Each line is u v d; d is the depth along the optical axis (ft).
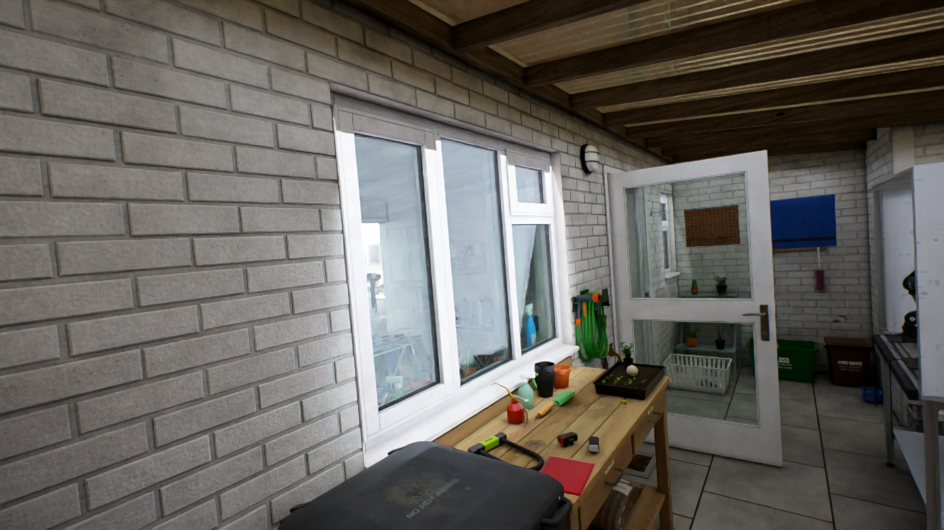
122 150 2.885
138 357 2.897
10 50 2.475
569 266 8.624
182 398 3.101
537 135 7.734
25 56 2.523
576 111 8.839
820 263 14.200
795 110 9.472
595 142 10.132
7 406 2.407
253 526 3.463
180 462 3.073
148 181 2.984
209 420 3.234
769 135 11.300
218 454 3.278
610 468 4.994
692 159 15.917
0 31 2.447
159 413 2.995
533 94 7.555
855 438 9.997
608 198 10.522
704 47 5.550
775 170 14.700
